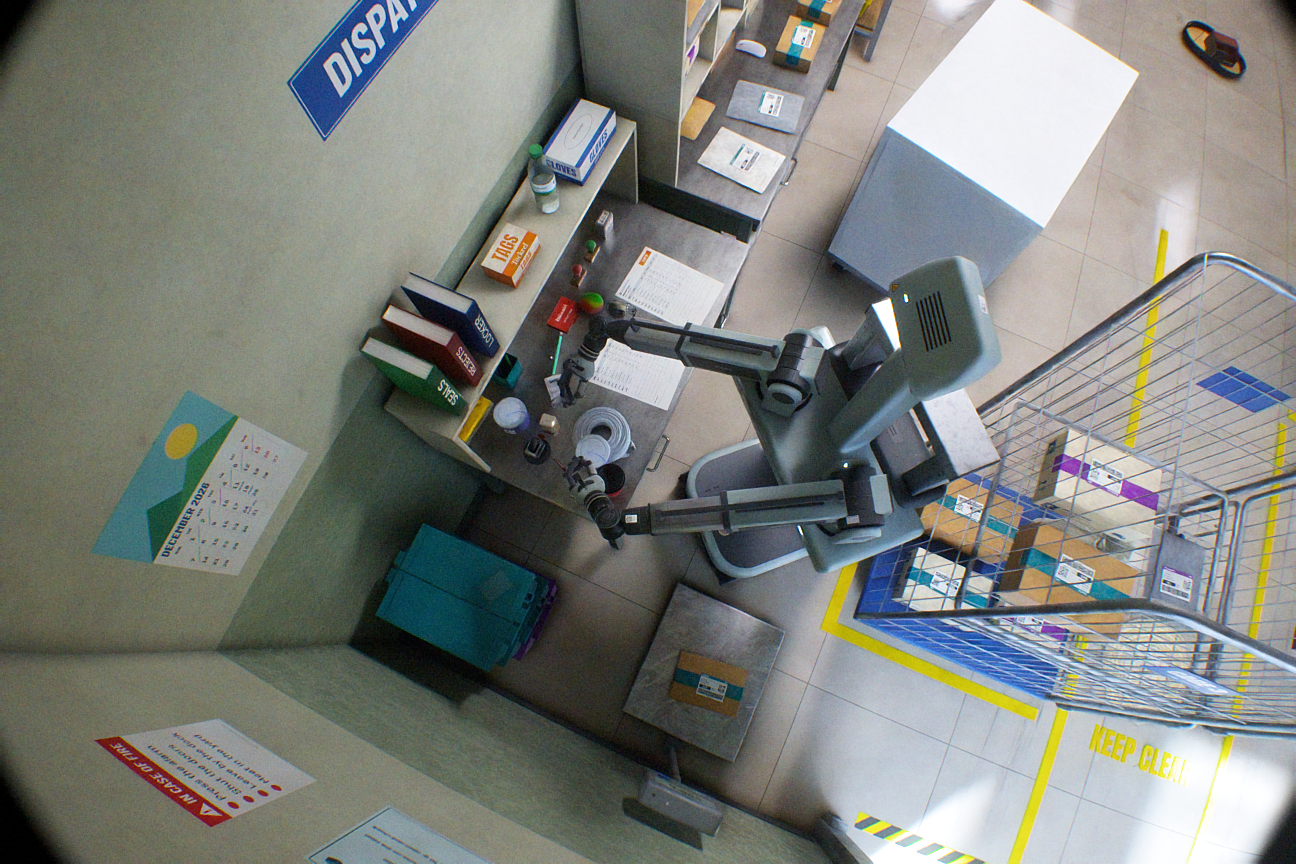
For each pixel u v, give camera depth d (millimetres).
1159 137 3316
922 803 2330
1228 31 3648
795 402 1508
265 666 1410
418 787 1191
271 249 1060
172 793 745
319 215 1137
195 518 1132
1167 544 1690
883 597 2187
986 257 2293
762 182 2168
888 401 1265
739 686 2303
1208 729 1509
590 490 1598
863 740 2402
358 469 1642
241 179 937
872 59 3423
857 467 1413
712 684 2304
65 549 871
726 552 2358
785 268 3015
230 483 1192
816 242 3059
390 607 1887
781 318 2936
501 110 1569
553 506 2666
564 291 2120
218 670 1238
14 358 696
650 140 2008
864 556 1540
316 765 1063
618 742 2396
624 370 2035
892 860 2268
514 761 1646
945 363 975
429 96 1284
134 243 807
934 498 1578
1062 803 2320
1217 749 2363
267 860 725
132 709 893
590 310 2045
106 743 760
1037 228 2039
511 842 1143
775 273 3006
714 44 1880
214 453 1119
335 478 1554
